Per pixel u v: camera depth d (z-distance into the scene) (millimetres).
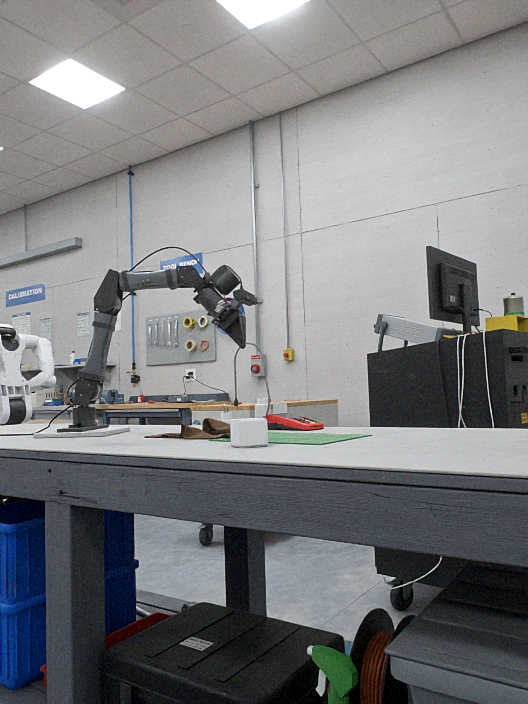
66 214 6957
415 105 4448
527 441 1033
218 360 5508
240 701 965
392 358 2464
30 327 7309
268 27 3961
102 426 1670
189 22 3879
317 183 4934
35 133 5427
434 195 4339
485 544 693
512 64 4045
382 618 1129
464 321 2680
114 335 6383
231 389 5405
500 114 4081
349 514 799
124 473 1065
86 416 1608
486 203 4117
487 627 831
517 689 676
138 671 1104
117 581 1608
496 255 4066
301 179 5029
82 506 1184
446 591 981
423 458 844
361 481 789
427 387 2350
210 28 3951
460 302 2692
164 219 5989
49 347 3718
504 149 4058
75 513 1169
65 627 1154
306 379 4936
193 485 966
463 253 4200
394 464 790
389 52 4307
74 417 1610
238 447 1104
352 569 3043
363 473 786
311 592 2720
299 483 847
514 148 4019
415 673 746
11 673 1338
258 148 5312
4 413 3392
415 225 4418
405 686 1035
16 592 1349
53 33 3946
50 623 1183
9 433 1808
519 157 3999
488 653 751
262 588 1693
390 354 2470
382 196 4583
